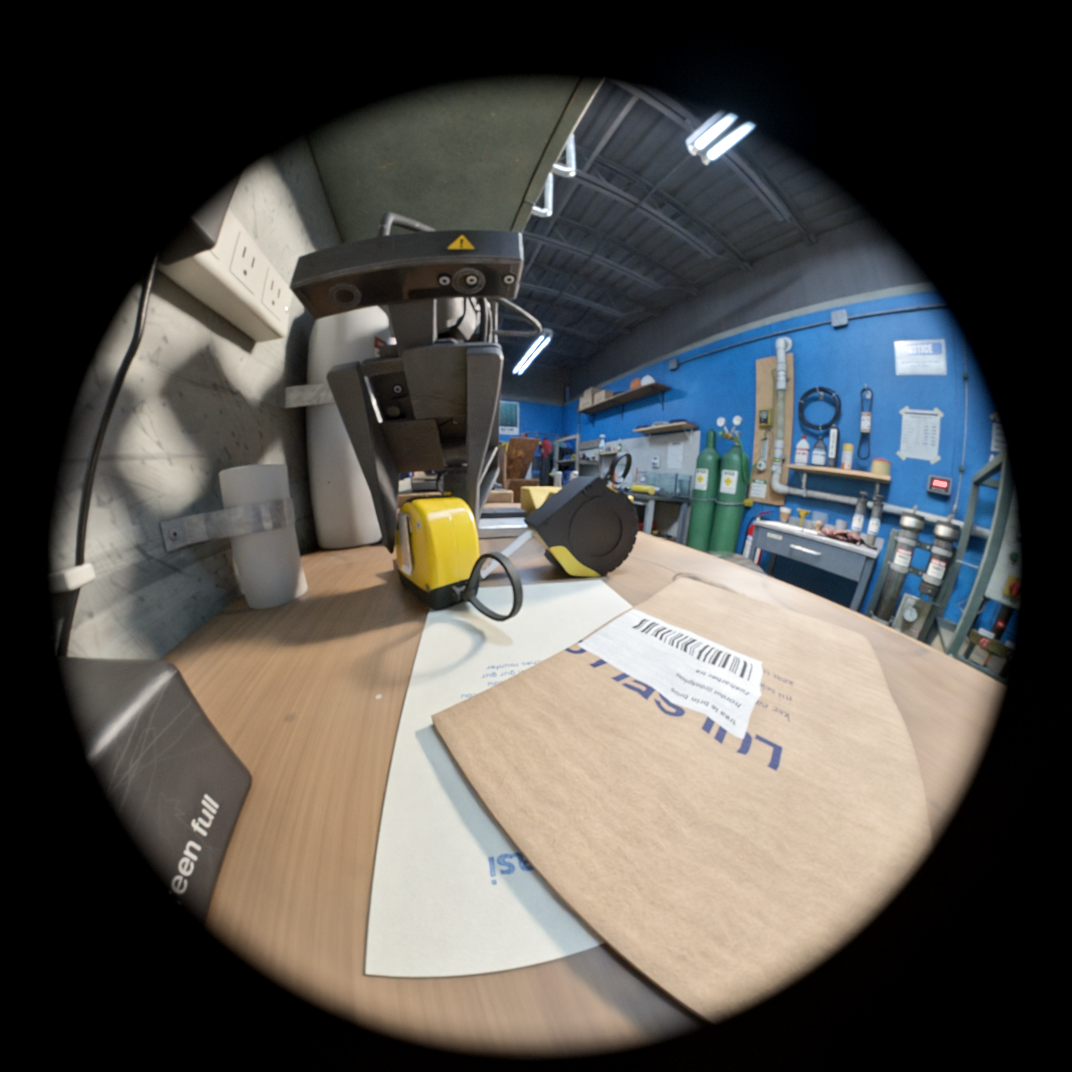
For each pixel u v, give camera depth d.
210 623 0.103
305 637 0.110
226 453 0.124
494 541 0.322
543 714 0.077
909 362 0.442
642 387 2.355
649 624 0.128
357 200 0.134
